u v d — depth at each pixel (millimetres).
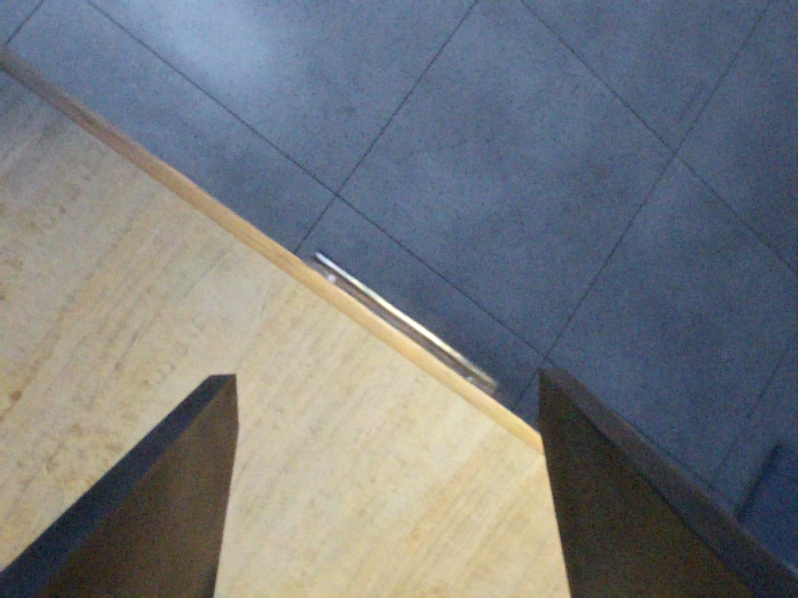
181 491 75
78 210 280
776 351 1606
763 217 1570
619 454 68
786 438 1632
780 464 1582
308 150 1202
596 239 1418
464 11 1289
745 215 1552
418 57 1263
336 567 326
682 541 54
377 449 330
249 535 311
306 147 1201
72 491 285
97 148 281
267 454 312
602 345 1437
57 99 276
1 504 276
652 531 60
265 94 1172
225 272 301
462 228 1312
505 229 1344
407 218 1273
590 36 1387
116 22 1086
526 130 1348
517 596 362
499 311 1349
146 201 289
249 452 309
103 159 282
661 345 1490
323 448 321
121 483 62
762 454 1609
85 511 56
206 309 299
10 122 270
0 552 277
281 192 1190
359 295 417
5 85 269
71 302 281
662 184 1468
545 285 1382
